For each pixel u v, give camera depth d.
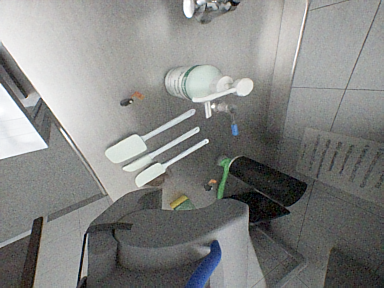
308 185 0.665
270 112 0.628
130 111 0.403
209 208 0.134
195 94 0.337
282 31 0.499
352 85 0.445
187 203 0.595
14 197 1.222
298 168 0.661
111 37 0.332
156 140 0.469
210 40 0.422
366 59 0.411
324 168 0.586
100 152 0.412
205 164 0.603
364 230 0.589
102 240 0.093
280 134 0.637
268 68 0.545
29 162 1.170
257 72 0.532
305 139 0.589
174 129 0.481
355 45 0.415
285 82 0.545
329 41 0.445
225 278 0.113
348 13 0.405
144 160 0.462
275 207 0.737
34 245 1.151
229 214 0.127
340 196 0.593
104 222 0.110
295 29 0.474
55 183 1.300
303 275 0.820
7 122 0.371
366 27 0.393
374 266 0.624
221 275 0.114
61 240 1.162
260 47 0.498
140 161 0.457
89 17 0.309
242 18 0.437
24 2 0.272
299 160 0.642
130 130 0.422
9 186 1.181
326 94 0.492
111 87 0.364
